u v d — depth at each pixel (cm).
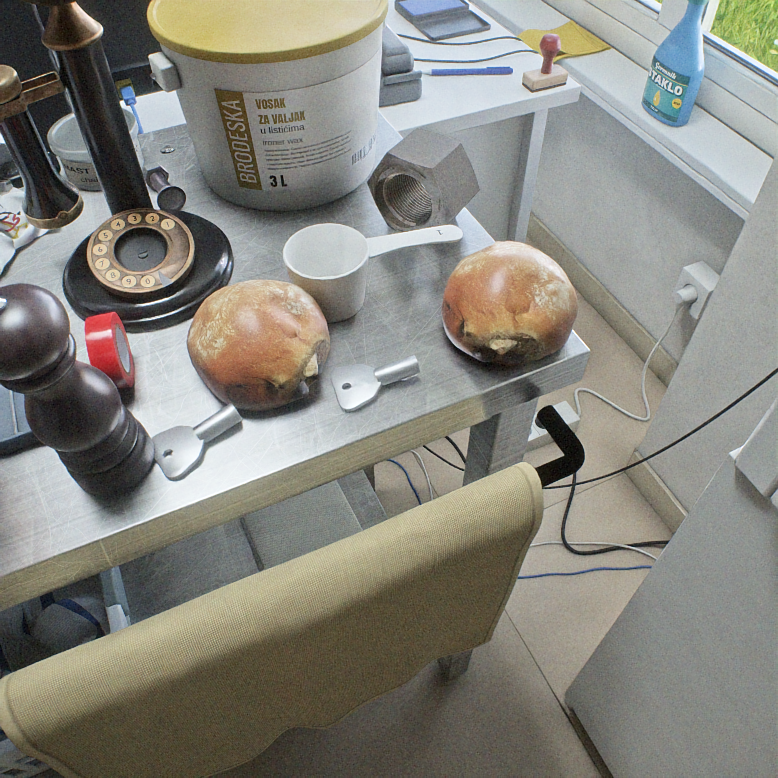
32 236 60.2
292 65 51.5
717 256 131.5
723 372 108.5
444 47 107.5
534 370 50.6
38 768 86.6
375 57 57.0
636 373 161.2
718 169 115.5
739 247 96.9
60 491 44.4
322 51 51.2
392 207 59.5
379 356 51.6
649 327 158.4
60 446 39.2
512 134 107.6
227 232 61.0
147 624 44.1
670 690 75.9
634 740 89.3
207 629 44.0
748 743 64.8
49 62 72.2
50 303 34.5
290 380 46.3
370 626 52.5
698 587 64.4
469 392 49.4
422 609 54.8
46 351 34.0
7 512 43.4
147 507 43.6
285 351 45.8
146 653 42.9
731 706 65.6
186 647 43.6
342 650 53.2
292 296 48.0
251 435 47.1
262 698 54.7
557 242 180.0
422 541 48.1
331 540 104.0
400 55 92.1
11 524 42.9
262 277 57.2
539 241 187.9
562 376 52.7
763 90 114.8
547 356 51.5
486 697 116.0
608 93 132.3
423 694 116.4
